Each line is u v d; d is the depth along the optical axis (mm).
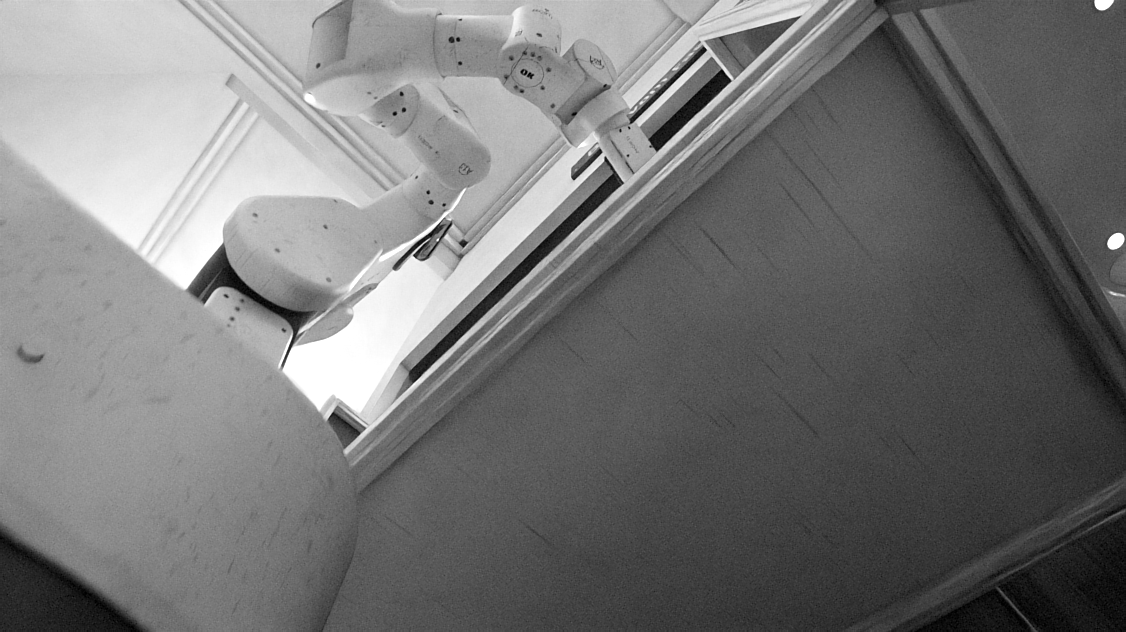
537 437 706
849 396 672
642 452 712
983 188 567
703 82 1683
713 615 835
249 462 233
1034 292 612
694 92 1695
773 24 854
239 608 201
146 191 2839
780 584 806
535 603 831
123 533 176
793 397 674
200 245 3446
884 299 620
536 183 3044
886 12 475
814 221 586
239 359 263
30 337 192
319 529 263
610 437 703
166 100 2358
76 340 205
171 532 189
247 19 2918
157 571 178
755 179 569
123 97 2092
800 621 839
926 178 564
